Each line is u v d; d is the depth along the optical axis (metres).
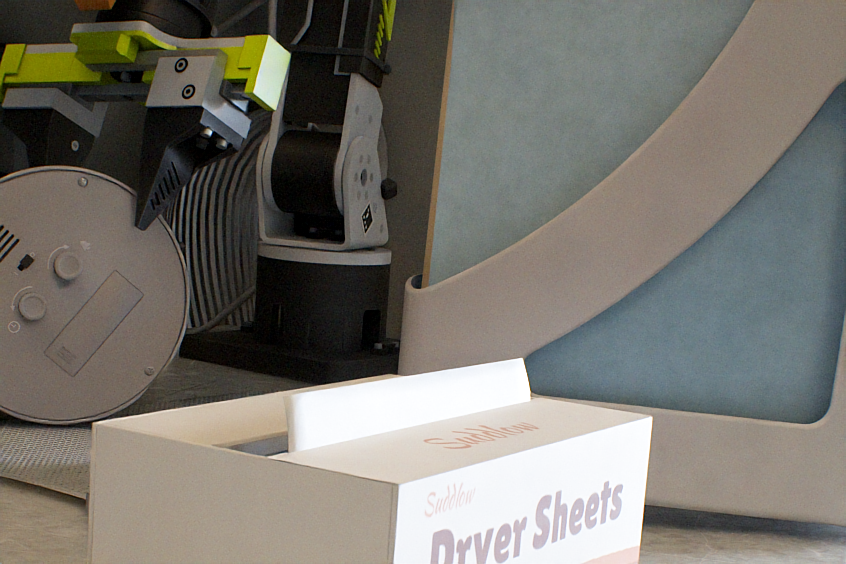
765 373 0.721
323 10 1.095
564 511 0.542
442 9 1.427
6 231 0.829
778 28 0.678
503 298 0.704
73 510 0.681
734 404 0.724
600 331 0.721
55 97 0.871
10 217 0.827
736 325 0.718
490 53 0.703
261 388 1.029
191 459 0.488
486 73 0.705
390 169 1.479
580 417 0.579
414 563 0.462
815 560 0.684
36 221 0.831
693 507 0.719
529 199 0.713
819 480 0.713
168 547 0.497
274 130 1.097
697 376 0.723
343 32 1.085
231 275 1.388
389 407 0.527
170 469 0.493
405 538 0.455
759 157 0.688
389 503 0.450
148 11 0.851
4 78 0.911
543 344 0.707
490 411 0.579
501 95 0.706
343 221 1.142
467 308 0.706
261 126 1.418
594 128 0.707
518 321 0.706
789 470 0.713
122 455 0.503
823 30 0.677
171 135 0.823
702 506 0.718
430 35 1.438
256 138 1.407
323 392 0.497
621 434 0.572
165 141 0.825
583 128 0.707
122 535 0.506
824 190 0.707
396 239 1.482
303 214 1.153
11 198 0.826
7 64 0.912
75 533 0.644
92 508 0.512
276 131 1.096
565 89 0.705
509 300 0.704
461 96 0.707
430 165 1.450
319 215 1.109
